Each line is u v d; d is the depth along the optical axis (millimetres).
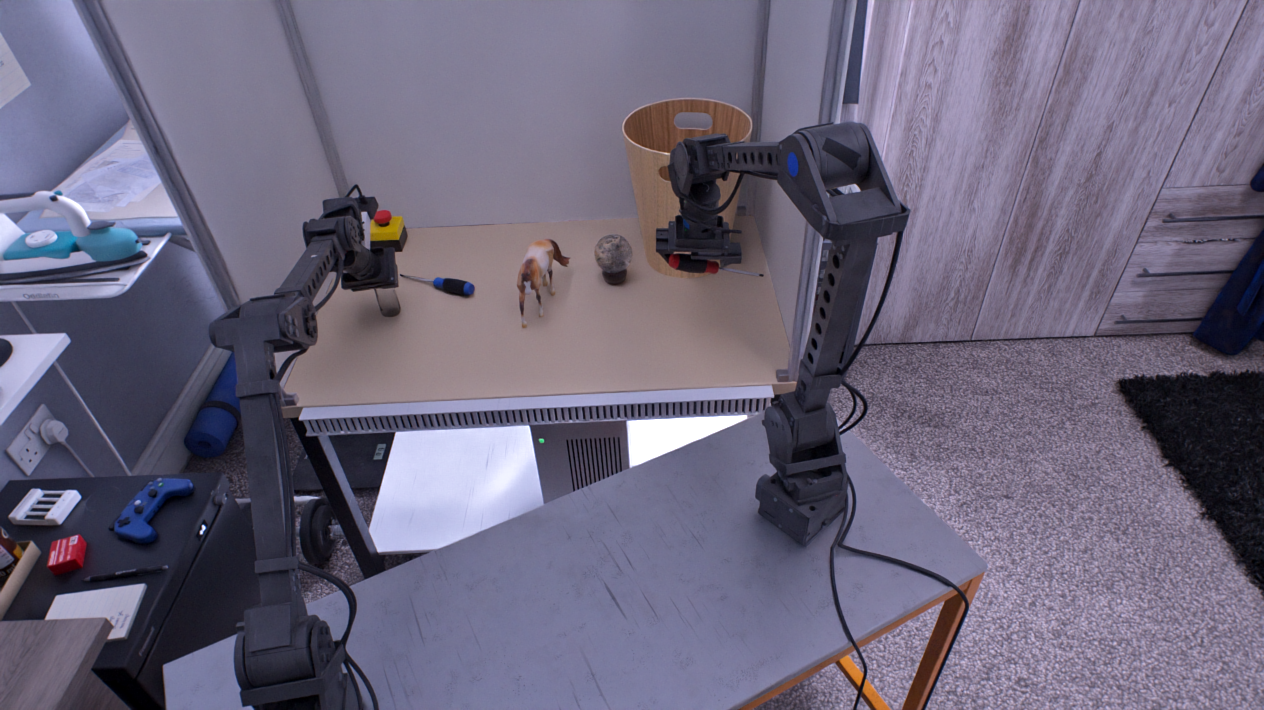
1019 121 2106
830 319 926
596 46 1603
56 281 1474
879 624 1048
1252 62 2015
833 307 911
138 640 1355
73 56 1967
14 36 1788
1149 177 2223
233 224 1309
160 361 2258
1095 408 2373
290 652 854
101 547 1498
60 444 1872
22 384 1303
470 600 1097
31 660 1065
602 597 1093
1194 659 1783
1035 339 2618
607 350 1508
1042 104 2077
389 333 1571
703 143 1187
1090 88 2051
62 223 1609
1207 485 2113
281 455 877
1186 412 2299
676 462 1273
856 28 2273
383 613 1087
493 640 1050
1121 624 1850
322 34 1572
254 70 1412
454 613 1083
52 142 1885
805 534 1126
